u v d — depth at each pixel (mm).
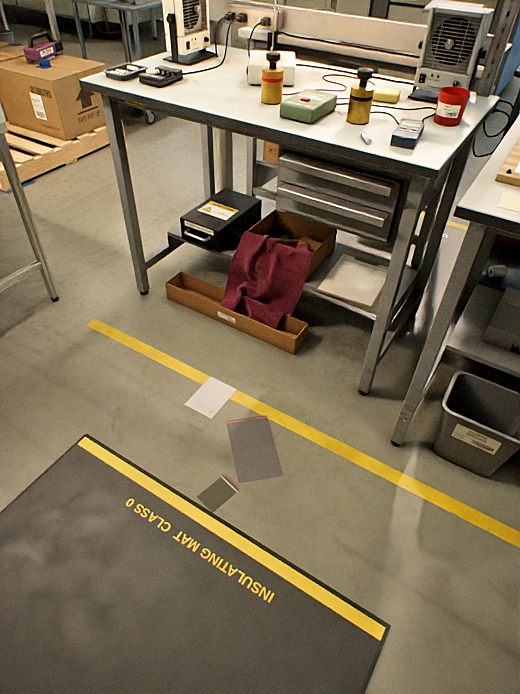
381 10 4092
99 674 1148
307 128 1294
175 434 1656
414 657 1192
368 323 2096
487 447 1451
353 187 1333
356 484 1532
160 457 1589
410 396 1463
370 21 1572
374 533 1418
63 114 3038
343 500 1492
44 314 2093
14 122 3296
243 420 1703
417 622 1249
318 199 1379
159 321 2076
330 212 1419
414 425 1705
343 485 1529
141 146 3425
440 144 1233
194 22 1667
